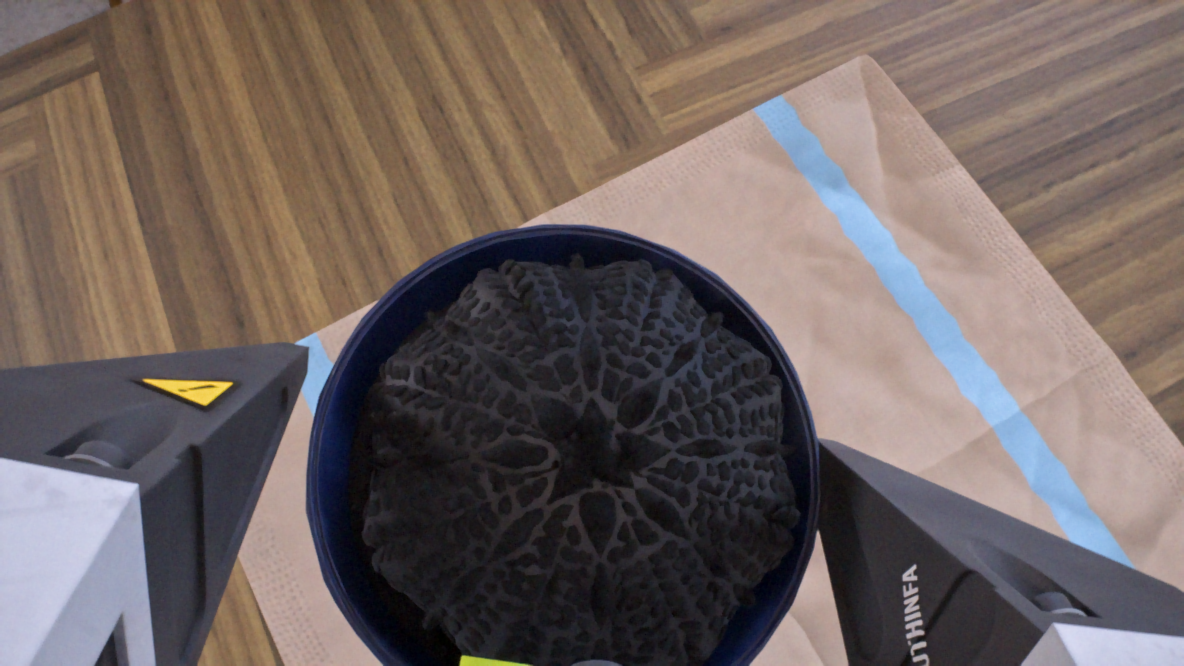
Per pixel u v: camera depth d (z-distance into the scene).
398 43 0.358
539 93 0.347
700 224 0.325
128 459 0.077
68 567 0.060
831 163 0.332
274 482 0.296
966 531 0.107
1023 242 0.319
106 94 0.354
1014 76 0.345
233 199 0.335
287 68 0.355
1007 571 0.099
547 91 0.348
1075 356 0.303
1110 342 0.305
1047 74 0.345
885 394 0.301
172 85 0.355
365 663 0.275
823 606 0.277
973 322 0.309
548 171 0.335
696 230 0.324
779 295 0.314
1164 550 0.279
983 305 0.311
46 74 0.359
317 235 0.328
